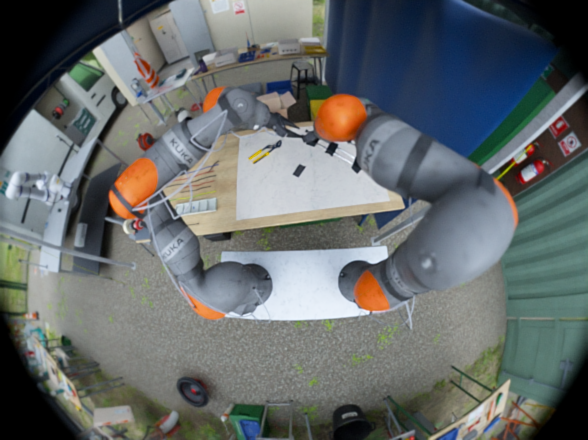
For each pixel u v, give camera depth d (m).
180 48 3.162
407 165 0.245
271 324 1.458
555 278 0.601
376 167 0.286
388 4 0.513
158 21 1.943
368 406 1.128
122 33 1.060
